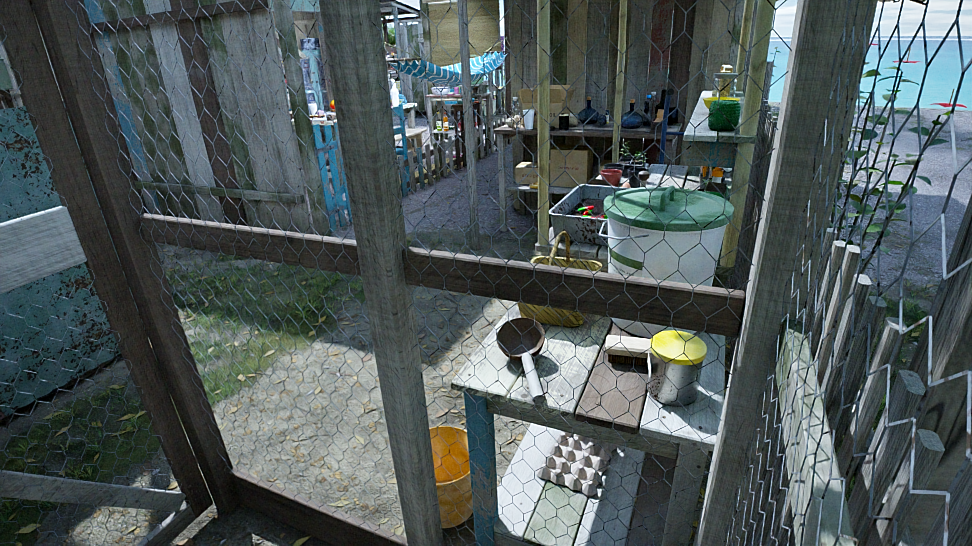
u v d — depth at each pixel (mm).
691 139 1313
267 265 3773
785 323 674
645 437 1004
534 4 3887
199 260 3928
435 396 2270
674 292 786
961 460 531
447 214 4708
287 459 1947
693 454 961
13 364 2160
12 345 2152
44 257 1152
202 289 3419
